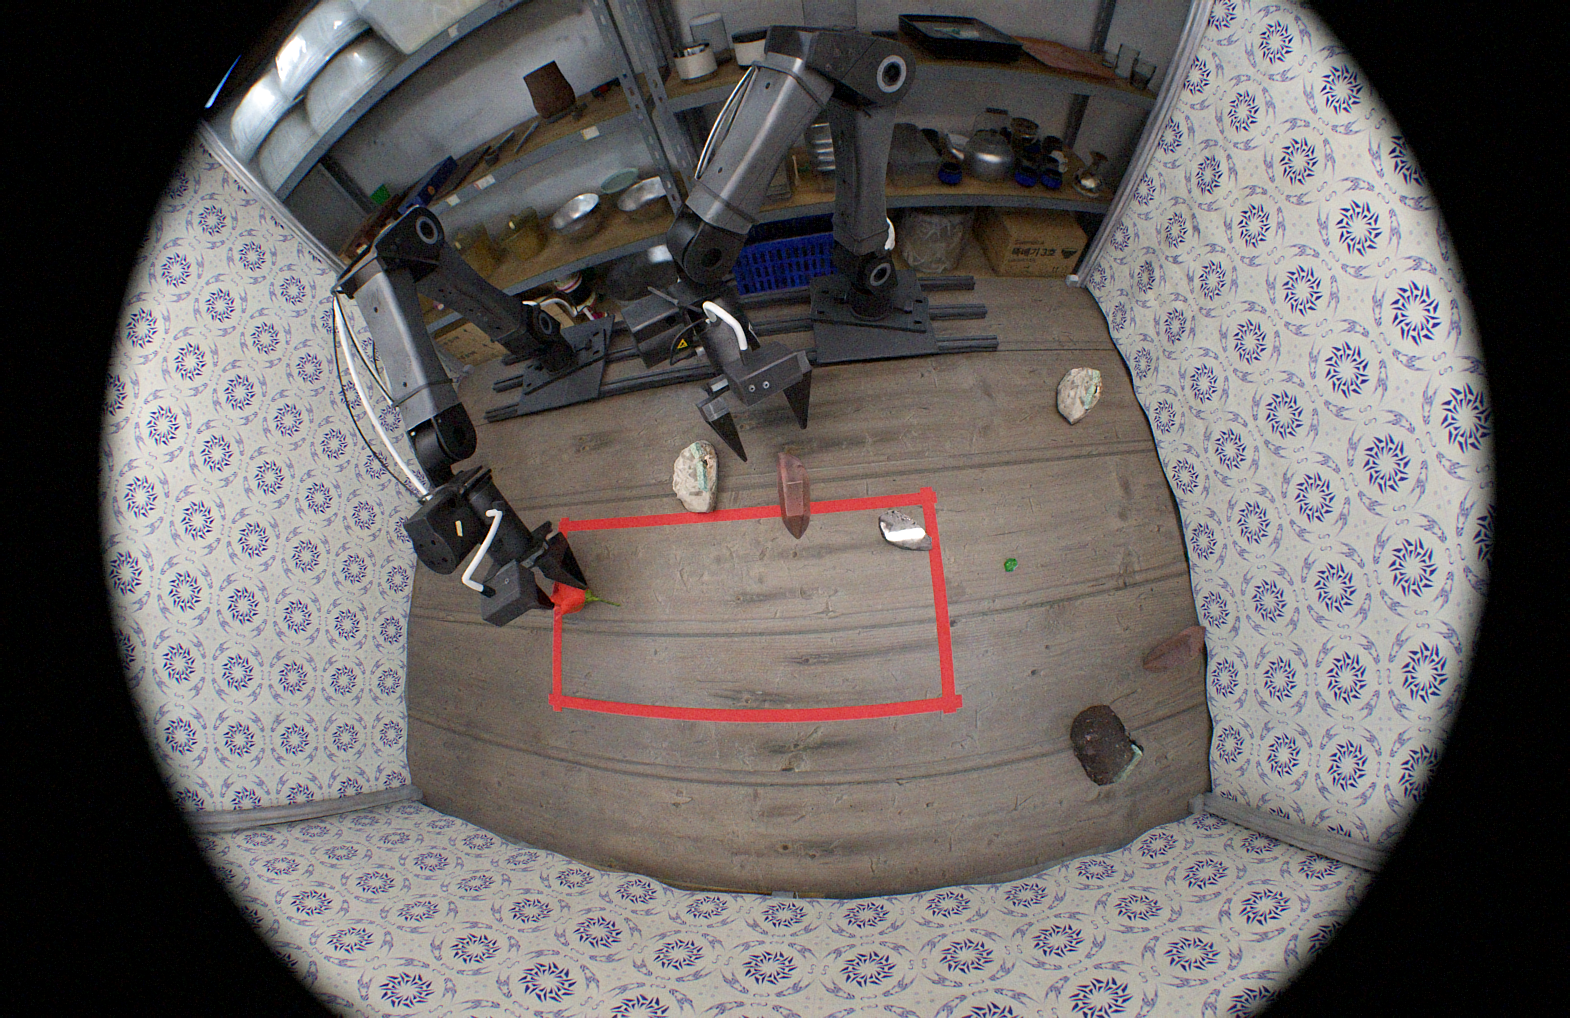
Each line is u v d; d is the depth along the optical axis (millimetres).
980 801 401
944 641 479
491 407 718
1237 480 358
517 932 238
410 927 169
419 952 145
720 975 235
